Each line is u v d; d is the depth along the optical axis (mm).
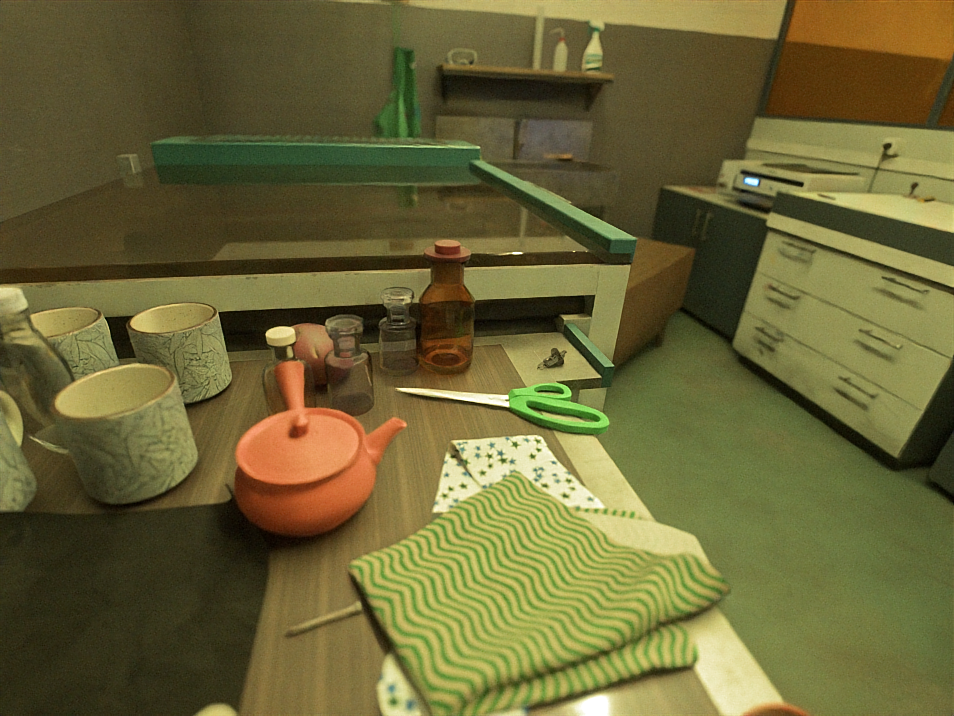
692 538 405
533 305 740
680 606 317
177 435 407
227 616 320
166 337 486
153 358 495
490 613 318
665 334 2952
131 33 1812
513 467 458
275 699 277
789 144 3044
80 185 1423
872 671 1185
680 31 2947
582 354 686
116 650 296
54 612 316
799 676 1172
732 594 1374
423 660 282
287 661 297
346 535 386
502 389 591
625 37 2900
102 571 345
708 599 321
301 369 459
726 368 2592
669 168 3349
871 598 1371
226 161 1396
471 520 390
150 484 396
